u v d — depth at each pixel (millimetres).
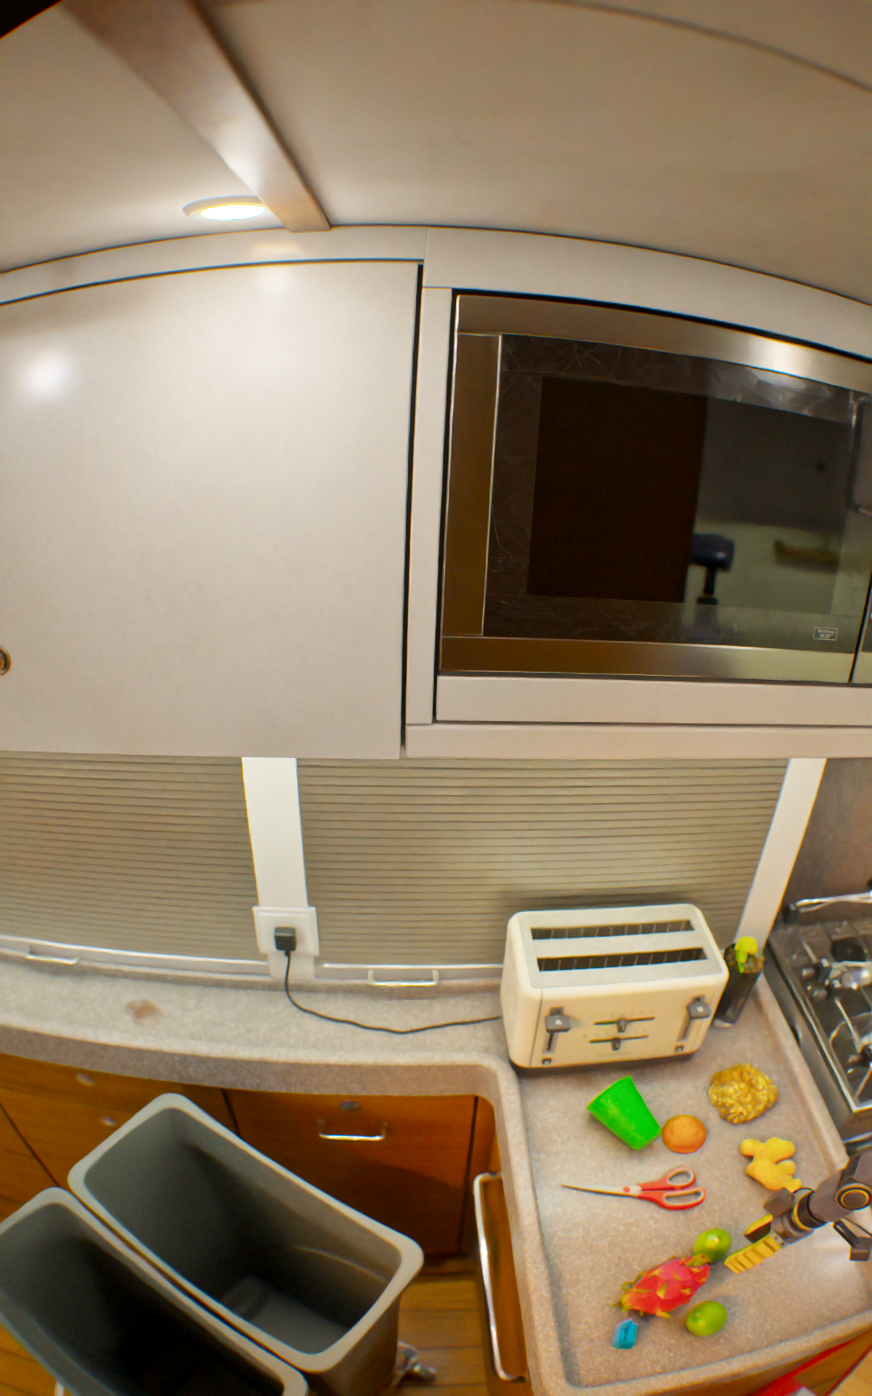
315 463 687
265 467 684
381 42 190
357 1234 905
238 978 1226
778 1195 602
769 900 1244
